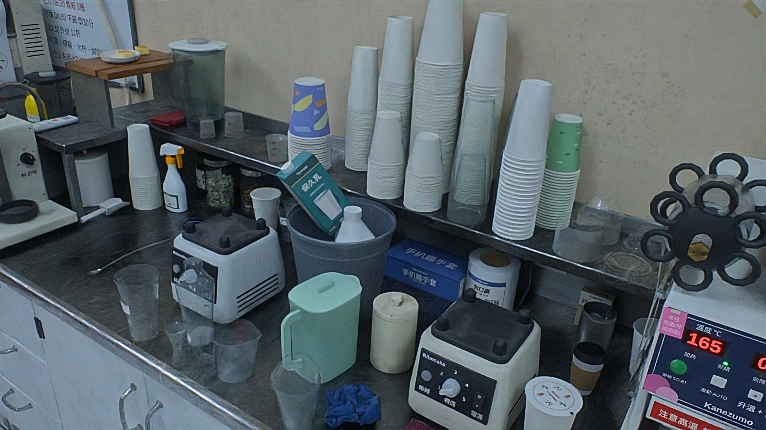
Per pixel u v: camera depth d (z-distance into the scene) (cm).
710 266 80.0
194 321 142.9
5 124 174.4
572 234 139.1
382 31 163.0
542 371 132.8
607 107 136.5
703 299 82.7
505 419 109.4
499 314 118.3
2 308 170.6
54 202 186.2
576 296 154.7
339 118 181.8
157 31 215.5
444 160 152.6
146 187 192.5
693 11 120.8
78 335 147.2
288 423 115.3
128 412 146.0
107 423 155.8
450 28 138.8
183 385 123.7
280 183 203.0
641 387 87.6
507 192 131.6
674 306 80.8
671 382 84.7
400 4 157.2
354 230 142.2
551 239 136.3
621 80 132.9
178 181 191.5
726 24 118.4
